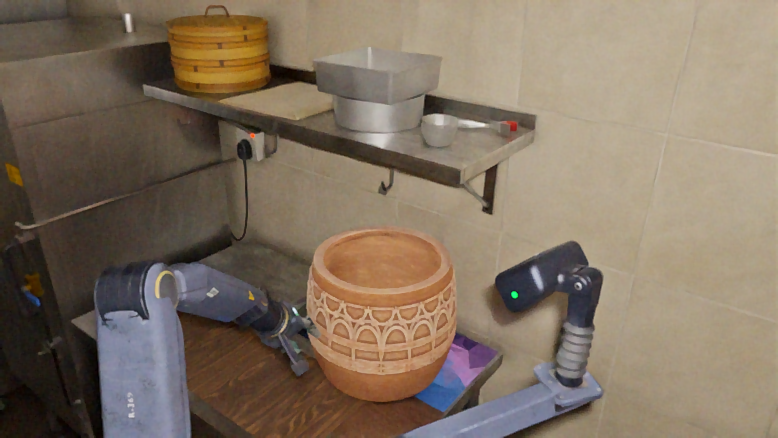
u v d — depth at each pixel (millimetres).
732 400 1158
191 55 1408
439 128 1073
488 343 1499
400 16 1323
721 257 1078
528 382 1460
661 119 1060
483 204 1325
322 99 1390
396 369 1213
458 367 1398
